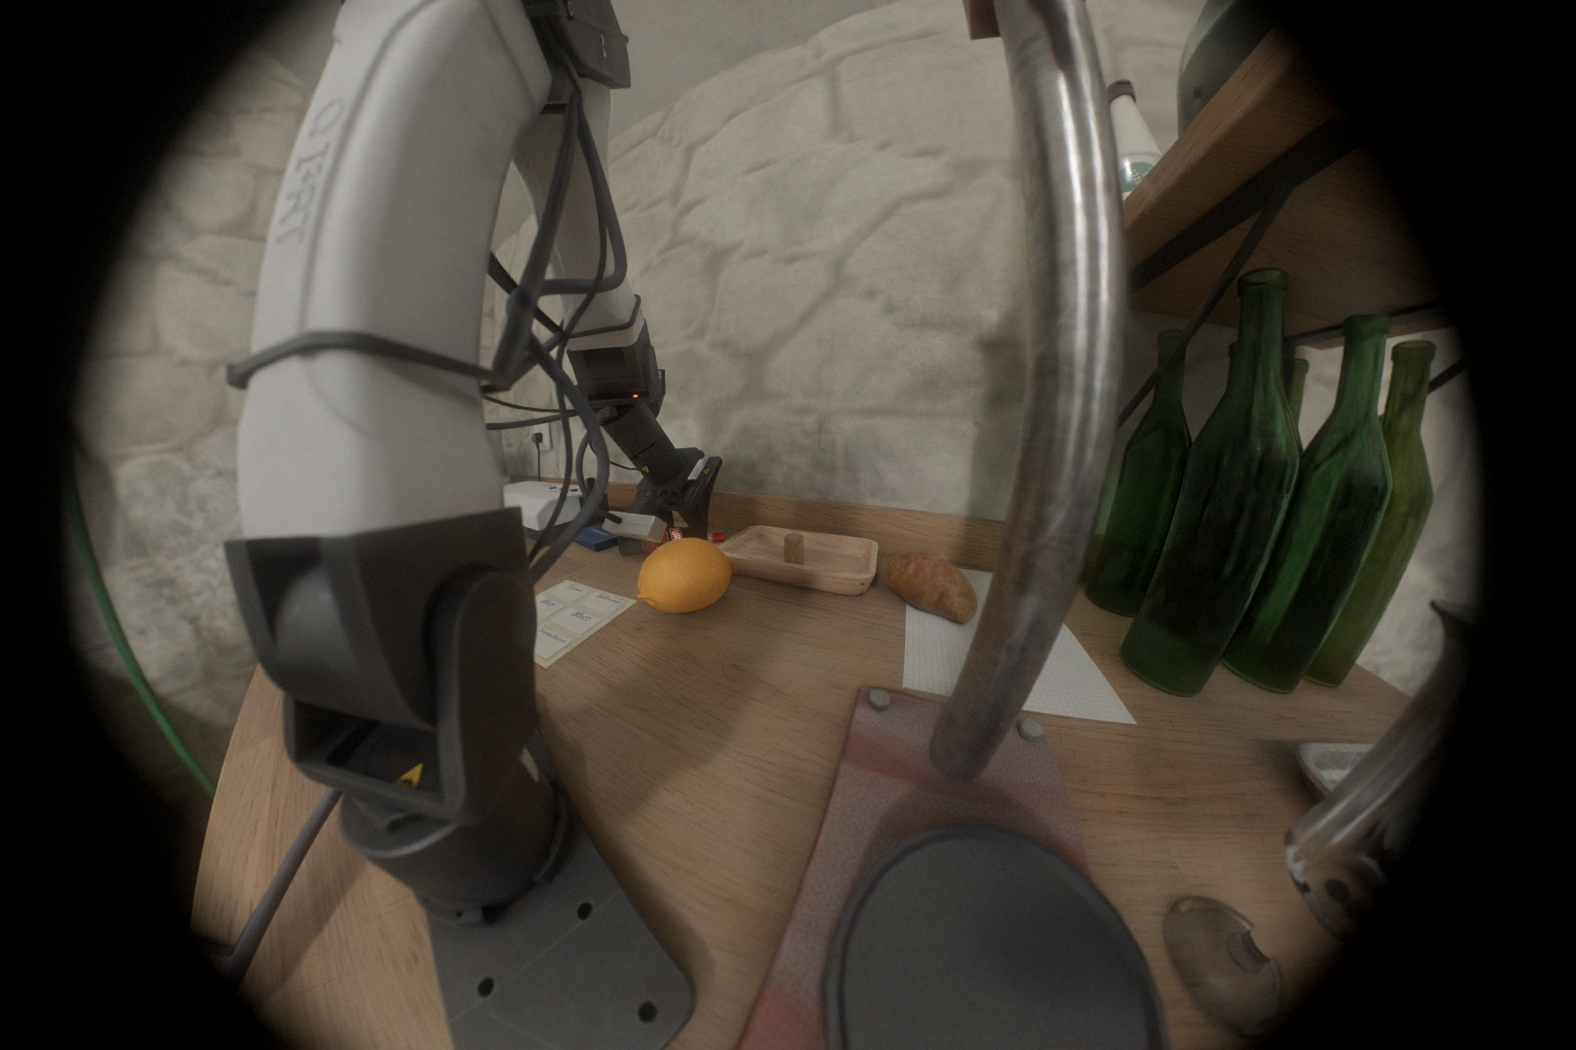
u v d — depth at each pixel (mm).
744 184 378
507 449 953
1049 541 74
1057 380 65
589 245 152
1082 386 60
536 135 88
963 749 103
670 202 445
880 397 406
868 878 59
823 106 290
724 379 504
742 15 219
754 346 466
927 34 188
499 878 53
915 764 120
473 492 70
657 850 92
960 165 261
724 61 293
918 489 413
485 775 52
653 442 326
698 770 133
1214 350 187
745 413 504
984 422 356
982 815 90
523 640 80
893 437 409
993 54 169
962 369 349
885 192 309
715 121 353
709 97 336
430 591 53
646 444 321
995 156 235
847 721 165
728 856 93
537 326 713
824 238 364
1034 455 76
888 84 241
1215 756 79
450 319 60
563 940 50
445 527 60
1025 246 260
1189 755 88
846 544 417
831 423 450
